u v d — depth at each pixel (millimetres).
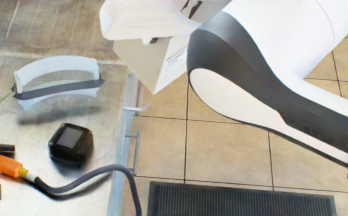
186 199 2383
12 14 1592
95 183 1238
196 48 624
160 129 2627
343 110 581
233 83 606
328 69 2963
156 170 2475
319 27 631
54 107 1373
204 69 617
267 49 606
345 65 2992
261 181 2473
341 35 658
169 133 2615
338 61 3008
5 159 1238
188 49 642
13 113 1352
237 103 618
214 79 613
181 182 2443
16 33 1547
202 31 622
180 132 2623
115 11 783
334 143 588
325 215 2376
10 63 1460
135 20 786
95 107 1381
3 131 1315
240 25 612
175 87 2808
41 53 1490
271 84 595
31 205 1192
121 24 791
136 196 1360
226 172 2492
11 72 1439
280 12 619
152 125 2640
